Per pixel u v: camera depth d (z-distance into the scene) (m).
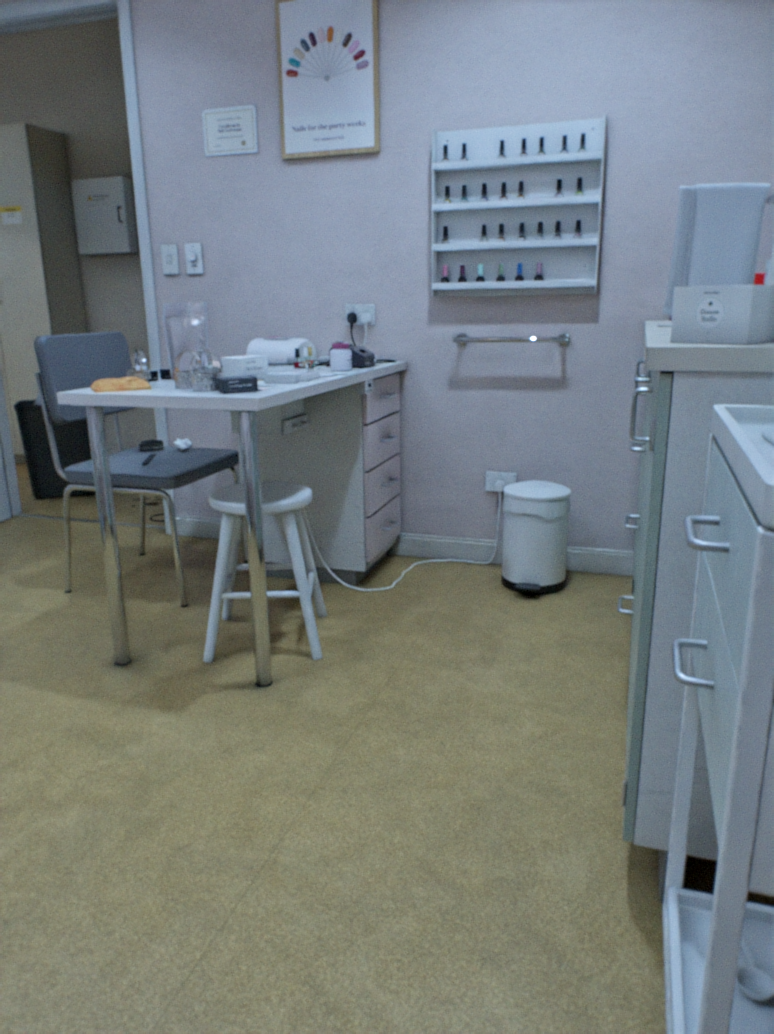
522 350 2.706
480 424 2.820
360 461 2.578
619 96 2.415
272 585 2.730
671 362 1.044
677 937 1.025
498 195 2.596
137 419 4.920
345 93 2.656
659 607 1.140
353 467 2.592
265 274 2.935
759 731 0.579
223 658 2.166
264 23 2.699
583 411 2.693
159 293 3.097
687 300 1.118
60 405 2.516
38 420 3.889
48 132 4.447
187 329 2.138
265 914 1.250
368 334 2.867
